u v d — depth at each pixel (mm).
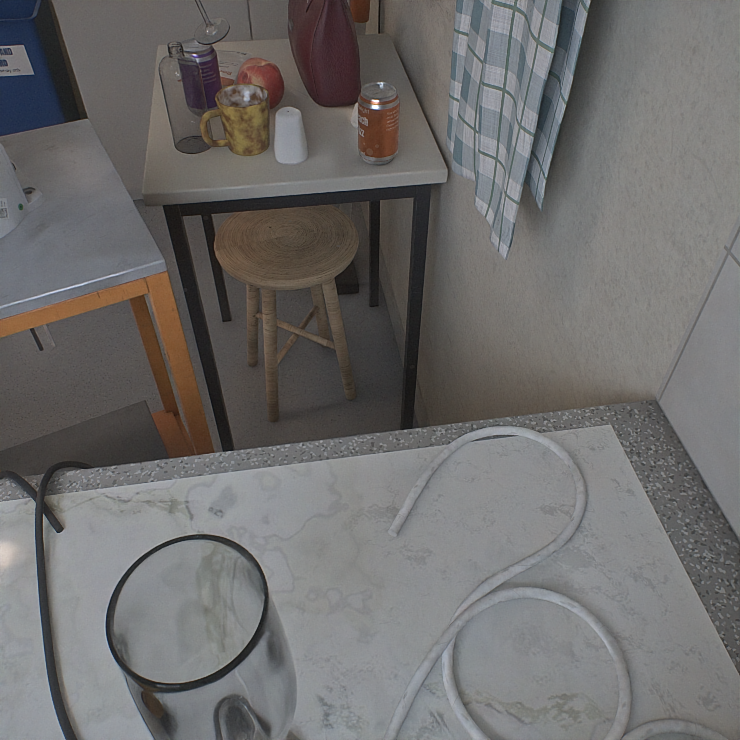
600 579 470
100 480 523
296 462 535
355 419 1739
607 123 628
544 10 562
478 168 762
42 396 1783
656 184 559
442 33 1142
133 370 1848
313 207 1573
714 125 481
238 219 1539
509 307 954
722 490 504
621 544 488
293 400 1780
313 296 1748
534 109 607
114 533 491
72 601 457
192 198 1110
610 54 610
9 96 2213
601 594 463
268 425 1724
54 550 482
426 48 1259
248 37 2035
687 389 533
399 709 407
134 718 409
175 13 1961
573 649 438
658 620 451
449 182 1200
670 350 565
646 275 589
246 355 1889
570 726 408
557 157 743
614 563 478
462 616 439
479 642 440
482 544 487
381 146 1122
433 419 1570
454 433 556
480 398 1154
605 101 627
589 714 412
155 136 1212
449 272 1269
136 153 2232
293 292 2069
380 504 509
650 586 467
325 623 448
